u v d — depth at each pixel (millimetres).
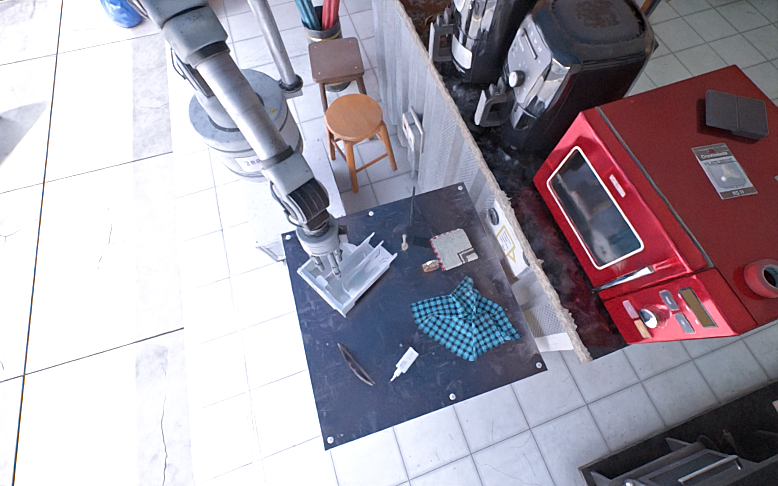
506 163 950
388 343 996
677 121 647
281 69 1086
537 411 1595
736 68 697
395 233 1126
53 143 2183
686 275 566
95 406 1612
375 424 918
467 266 1082
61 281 1841
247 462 1524
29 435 1569
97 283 1836
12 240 1932
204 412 1600
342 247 1095
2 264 1879
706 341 1709
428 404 935
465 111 1019
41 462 1529
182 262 1878
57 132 2215
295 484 1493
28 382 1653
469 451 1536
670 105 662
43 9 2662
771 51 2455
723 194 586
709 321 537
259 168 1228
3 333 1740
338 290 1015
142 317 1767
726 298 522
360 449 1541
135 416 1596
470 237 1119
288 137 1222
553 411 1595
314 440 1555
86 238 1935
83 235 1942
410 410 930
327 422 920
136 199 2027
